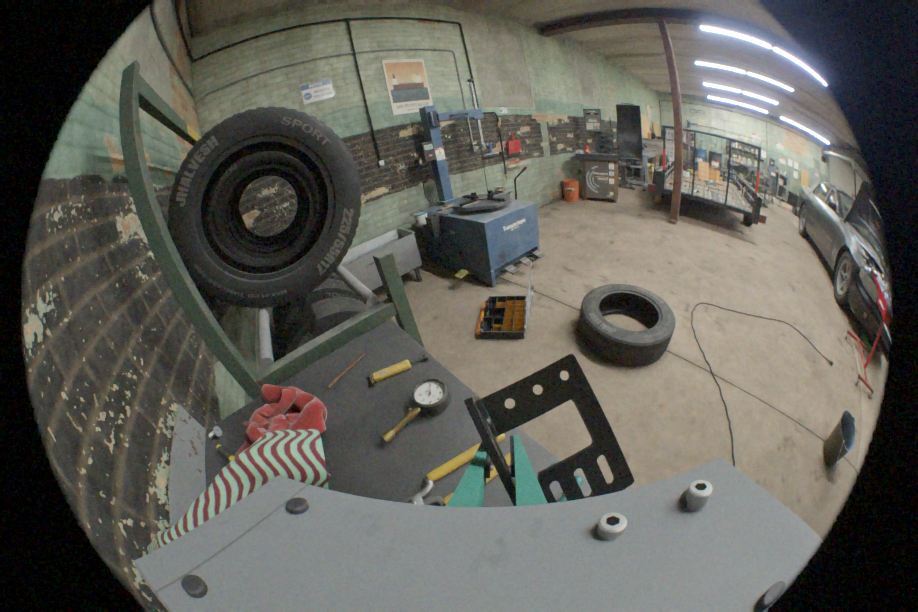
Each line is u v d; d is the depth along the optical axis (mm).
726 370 1087
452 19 1914
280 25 1066
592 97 3918
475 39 2205
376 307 666
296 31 1199
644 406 1130
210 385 538
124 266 276
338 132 1980
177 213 461
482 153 3031
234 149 517
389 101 2105
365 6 1373
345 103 1876
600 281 2112
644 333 1285
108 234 212
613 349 1349
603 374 1369
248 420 402
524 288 2230
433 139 2314
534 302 2046
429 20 1784
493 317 1987
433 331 1983
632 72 4423
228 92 1169
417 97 2236
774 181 4044
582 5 1614
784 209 3248
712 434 848
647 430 1020
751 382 939
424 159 2362
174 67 445
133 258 318
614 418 1134
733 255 2034
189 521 86
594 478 134
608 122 4557
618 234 2838
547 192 4072
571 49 3090
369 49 1698
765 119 3069
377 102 2045
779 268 1622
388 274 632
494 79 2632
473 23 2063
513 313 1890
